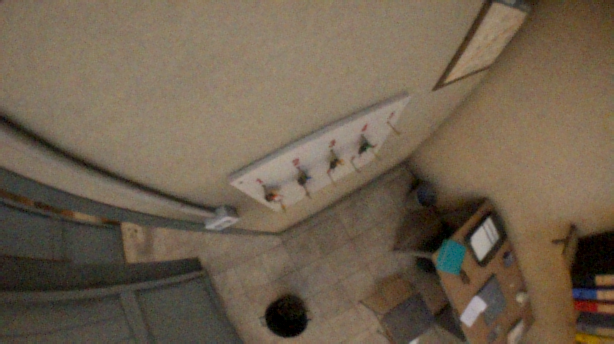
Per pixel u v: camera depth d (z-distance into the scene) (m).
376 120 0.466
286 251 1.660
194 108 0.193
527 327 0.572
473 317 0.728
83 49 0.058
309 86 0.269
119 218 0.251
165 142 0.206
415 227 1.674
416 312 1.026
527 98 0.499
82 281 0.407
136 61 0.104
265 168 0.392
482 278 0.816
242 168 0.380
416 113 0.648
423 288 1.453
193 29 0.116
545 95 0.397
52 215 0.733
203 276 1.502
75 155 0.113
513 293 0.724
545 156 0.501
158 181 0.257
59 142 0.086
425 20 0.222
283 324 1.334
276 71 0.214
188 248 1.676
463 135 1.035
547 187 0.523
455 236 0.936
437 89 0.513
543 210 0.568
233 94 0.211
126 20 0.070
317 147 0.434
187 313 1.032
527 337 0.606
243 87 0.210
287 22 0.158
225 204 0.493
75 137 0.101
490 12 0.222
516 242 0.808
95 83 0.087
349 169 0.786
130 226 1.759
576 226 0.344
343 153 0.565
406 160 1.863
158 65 0.123
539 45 0.311
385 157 1.087
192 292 1.242
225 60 0.164
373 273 1.551
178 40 0.116
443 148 1.281
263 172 0.404
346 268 1.583
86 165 0.130
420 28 0.238
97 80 0.087
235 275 1.583
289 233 1.718
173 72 0.140
